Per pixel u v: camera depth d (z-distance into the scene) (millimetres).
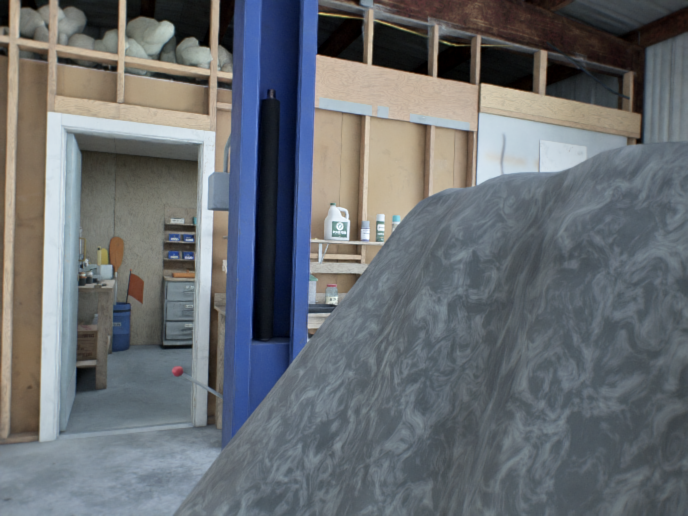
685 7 4932
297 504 488
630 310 330
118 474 2822
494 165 4568
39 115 3295
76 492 2600
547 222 435
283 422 535
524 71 6783
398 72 4173
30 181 3284
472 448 399
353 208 4160
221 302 3658
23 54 3369
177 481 2760
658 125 5259
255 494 501
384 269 612
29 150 3278
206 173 3600
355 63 4025
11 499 2508
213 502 520
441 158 4472
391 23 4364
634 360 315
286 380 582
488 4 4706
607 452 300
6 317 3177
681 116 5036
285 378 588
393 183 4296
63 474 2800
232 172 1859
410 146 4350
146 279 6591
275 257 1900
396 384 471
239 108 1768
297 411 535
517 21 4839
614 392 313
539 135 4758
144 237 6570
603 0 4983
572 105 4869
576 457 307
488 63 6661
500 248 478
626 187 382
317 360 567
